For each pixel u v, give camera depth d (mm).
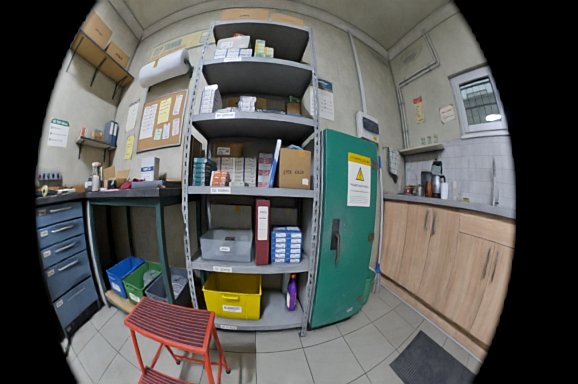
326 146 722
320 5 889
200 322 380
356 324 870
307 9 974
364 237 803
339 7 832
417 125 1036
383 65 1213
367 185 776
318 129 743
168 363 448
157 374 240
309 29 675
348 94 1172
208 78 787
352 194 764
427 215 708
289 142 1116
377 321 827
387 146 1286
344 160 742
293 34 750
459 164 484
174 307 398
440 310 419
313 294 833
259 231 765
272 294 1130
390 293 1104
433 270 598
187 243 694
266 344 785
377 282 1174
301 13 1007
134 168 935
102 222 762
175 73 800
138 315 277
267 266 775
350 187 759
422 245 763
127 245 970
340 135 727
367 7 654
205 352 285
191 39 883
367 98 1206
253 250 984
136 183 537
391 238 1182
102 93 443
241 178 973
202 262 730
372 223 805
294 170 774
